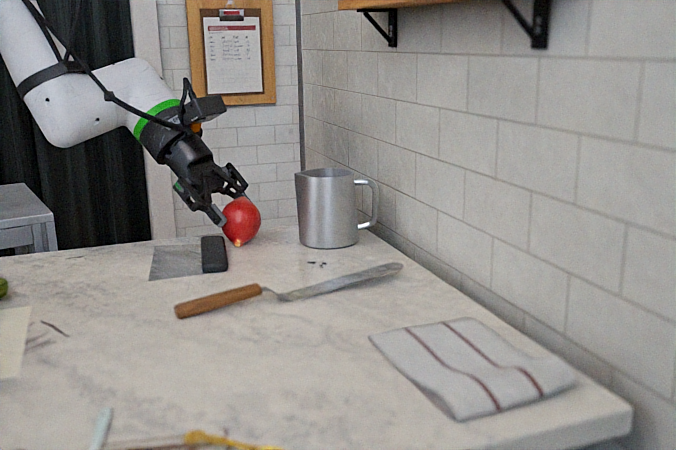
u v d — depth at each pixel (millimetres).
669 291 603
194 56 2482
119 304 903
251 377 701
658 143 597
